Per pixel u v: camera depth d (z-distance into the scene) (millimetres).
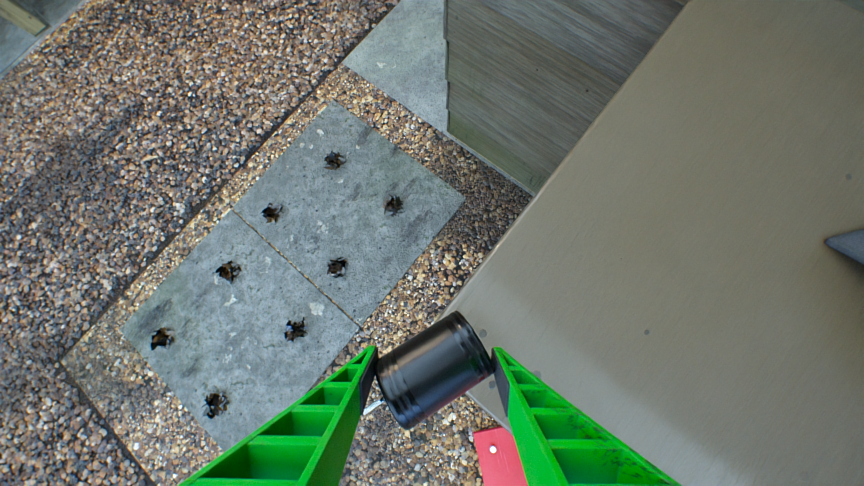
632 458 74
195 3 1247
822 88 233
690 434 193
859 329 198
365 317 932
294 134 1088
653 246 219
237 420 899
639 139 236
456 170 1012
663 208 224
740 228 217
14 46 1280
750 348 201
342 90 1110
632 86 246
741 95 237
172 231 1042
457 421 856
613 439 80
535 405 106
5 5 1173
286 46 1165
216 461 71
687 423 195
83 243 1059
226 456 73
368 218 997
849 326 199
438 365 118
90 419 931
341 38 1152
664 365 203
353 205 1010
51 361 984
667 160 231
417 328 917
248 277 987
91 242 1057
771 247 213
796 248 211
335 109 1092
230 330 956
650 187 228
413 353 123
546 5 438
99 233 1062
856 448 185
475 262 944
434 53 1113
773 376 196
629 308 212
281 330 943
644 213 224
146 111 1155
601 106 518
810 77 236
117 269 1028
